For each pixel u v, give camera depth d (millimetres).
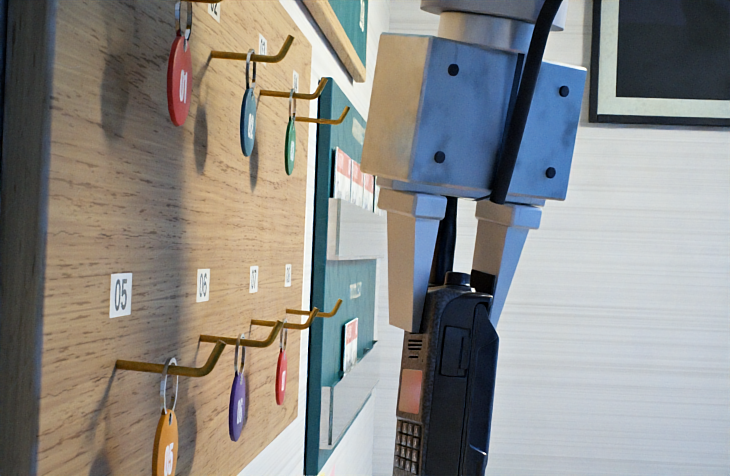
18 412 406
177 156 584
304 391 1239
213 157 666
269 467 1029
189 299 621
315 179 1264
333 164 1291
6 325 407
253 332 814
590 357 2225
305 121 959
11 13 408
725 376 2209
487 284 700
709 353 2211
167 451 491
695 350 2213
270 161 857
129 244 507
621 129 2226
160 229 557
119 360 495
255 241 808
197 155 627
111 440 492
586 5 2232
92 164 453
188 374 492
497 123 665
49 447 418
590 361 2225
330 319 1318
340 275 1405
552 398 2229
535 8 646
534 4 646
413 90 639
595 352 2225
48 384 414
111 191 479
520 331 2234
